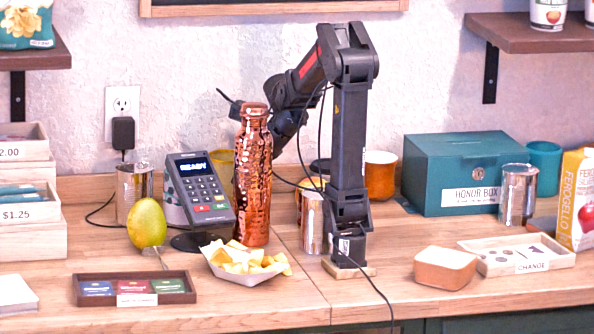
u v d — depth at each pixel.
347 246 3.200
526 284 3.213
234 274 3.141
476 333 3.227
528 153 3.560
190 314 3.020
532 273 3.267
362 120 3.163
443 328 3.210
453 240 3.421
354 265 3.213
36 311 3.000
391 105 3.676
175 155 3.351
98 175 3.528
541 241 3.403
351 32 3.199
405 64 3.656
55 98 3.472
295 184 3.289
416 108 3.694
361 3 3.561
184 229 3.401
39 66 3.188
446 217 3.547
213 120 3.578
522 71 3.735
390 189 3.609
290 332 3.141
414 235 3.440
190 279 3.120
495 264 3.234
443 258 3.257
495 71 3.710
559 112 3.790
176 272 3.157
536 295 3.190
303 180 3.506
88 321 2.972
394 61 3.647
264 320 3.054
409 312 3.128
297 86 3.323
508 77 3.730
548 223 3.469
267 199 3.325
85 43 3.454
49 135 3.492
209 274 3.201
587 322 3.287
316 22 3.573
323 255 3.315
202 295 3.104
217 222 3.259
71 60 3.202
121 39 3.471
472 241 3.347
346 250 3.202
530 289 3.191
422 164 3.535
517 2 3.681
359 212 3.207
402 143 3.710
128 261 3.246
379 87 3.656
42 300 3.051
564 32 3.520
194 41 3.514
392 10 3.584
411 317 3.132
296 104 3.366
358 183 3.195
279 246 3.353
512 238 3.379
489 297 3.164
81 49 3.455
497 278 3.237
